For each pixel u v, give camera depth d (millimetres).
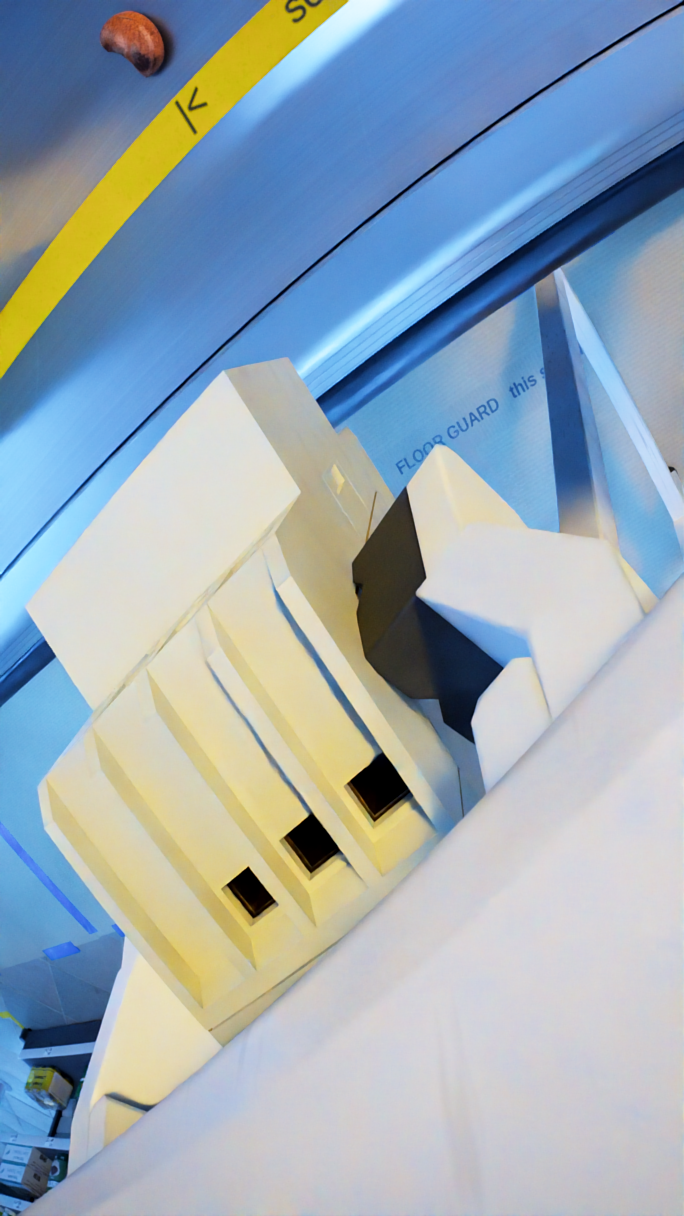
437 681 73
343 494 103
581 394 561
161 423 248
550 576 50
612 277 1007
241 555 81
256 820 73
